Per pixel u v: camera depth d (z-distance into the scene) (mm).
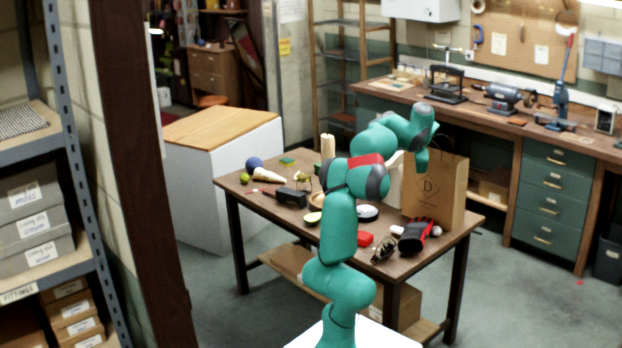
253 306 2976
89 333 1420
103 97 1078
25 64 1445
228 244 3486
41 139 1131
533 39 3338
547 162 2958
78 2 1099
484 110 3348
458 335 2626
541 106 3286
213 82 6029
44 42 1474
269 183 2737
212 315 2903
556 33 3182
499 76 3644
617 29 2838
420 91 3817
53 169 1232
